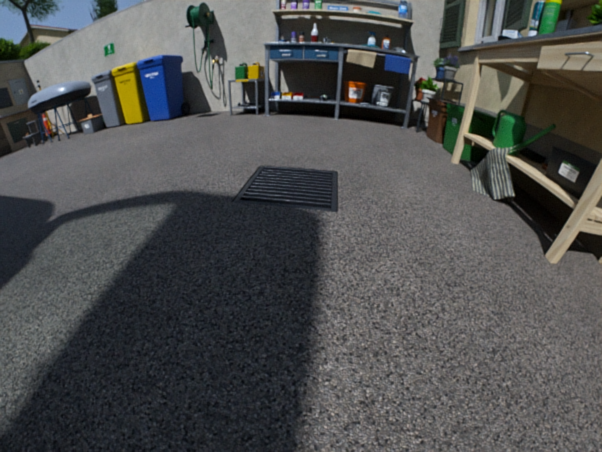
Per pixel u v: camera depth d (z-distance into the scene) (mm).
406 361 378
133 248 608
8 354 258
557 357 314
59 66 2568
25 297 388
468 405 287
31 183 1095
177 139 1692
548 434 199
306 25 2265
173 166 1168
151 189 935
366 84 2377
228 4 2142
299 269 581
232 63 2641
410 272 577
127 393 288
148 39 2419
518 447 200
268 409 309
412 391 327
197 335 412
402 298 507
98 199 861
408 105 2243
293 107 2935
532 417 233
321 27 2261
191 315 449
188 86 2865
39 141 2959
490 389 301
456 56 1943
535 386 279
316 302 499
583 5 465
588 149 648
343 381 353
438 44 2117
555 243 571
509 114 920
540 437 200
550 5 413
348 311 480
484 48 908
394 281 551
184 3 2116
